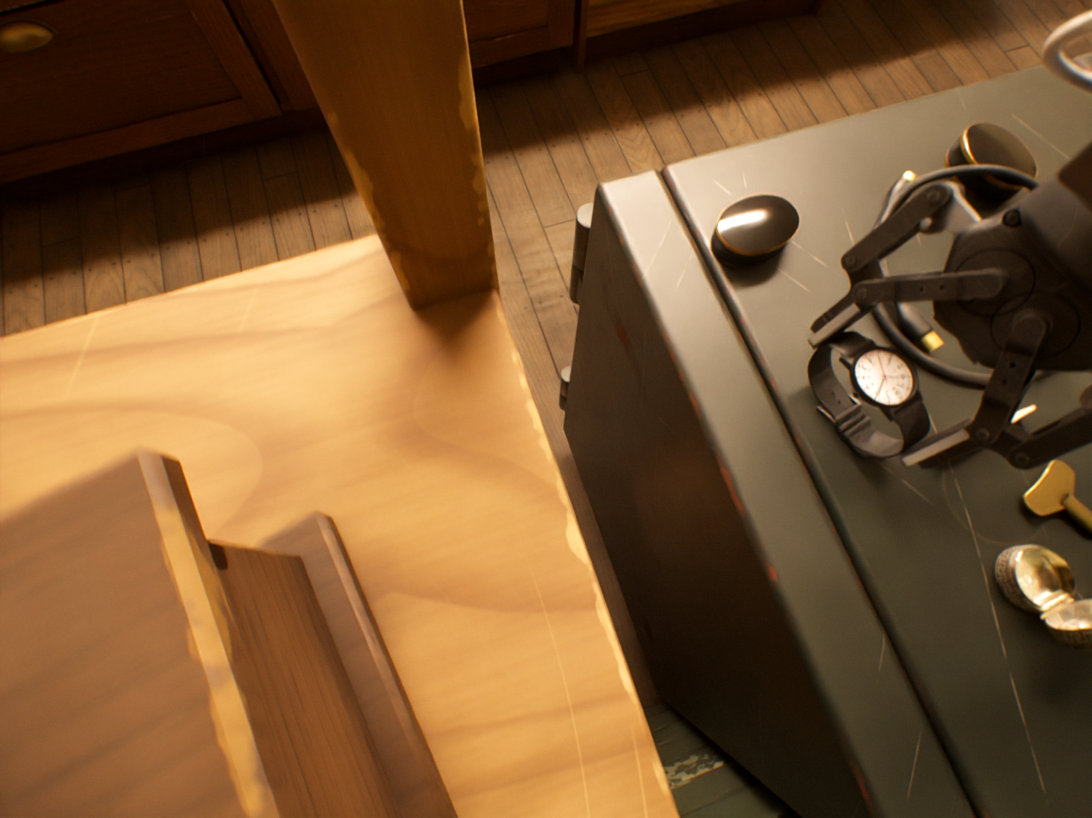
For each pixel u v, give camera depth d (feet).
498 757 0.604
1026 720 1.012
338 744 0.496
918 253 1.333
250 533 0.679
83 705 0.312
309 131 4.493
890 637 1.071
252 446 0.714
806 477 1.158
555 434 3.686
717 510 1.259
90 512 0.346
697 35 4.827
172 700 0.313
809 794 1.233
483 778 0.598
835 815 1.126
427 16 0.410
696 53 4.802
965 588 1.086
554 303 3.999
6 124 3.576
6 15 3.039
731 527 1.207
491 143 4.466
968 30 4.916
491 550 0.675
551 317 3.963
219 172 4.362
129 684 0.315
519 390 0.741
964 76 4.738
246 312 0.776
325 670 0.545
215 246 4.141
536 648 0.640
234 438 0.718
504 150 4.443
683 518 1.535
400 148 0.514
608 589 3.375
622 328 1.549
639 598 2.612
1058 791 0.976
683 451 1.365
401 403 0.734
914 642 1.054
